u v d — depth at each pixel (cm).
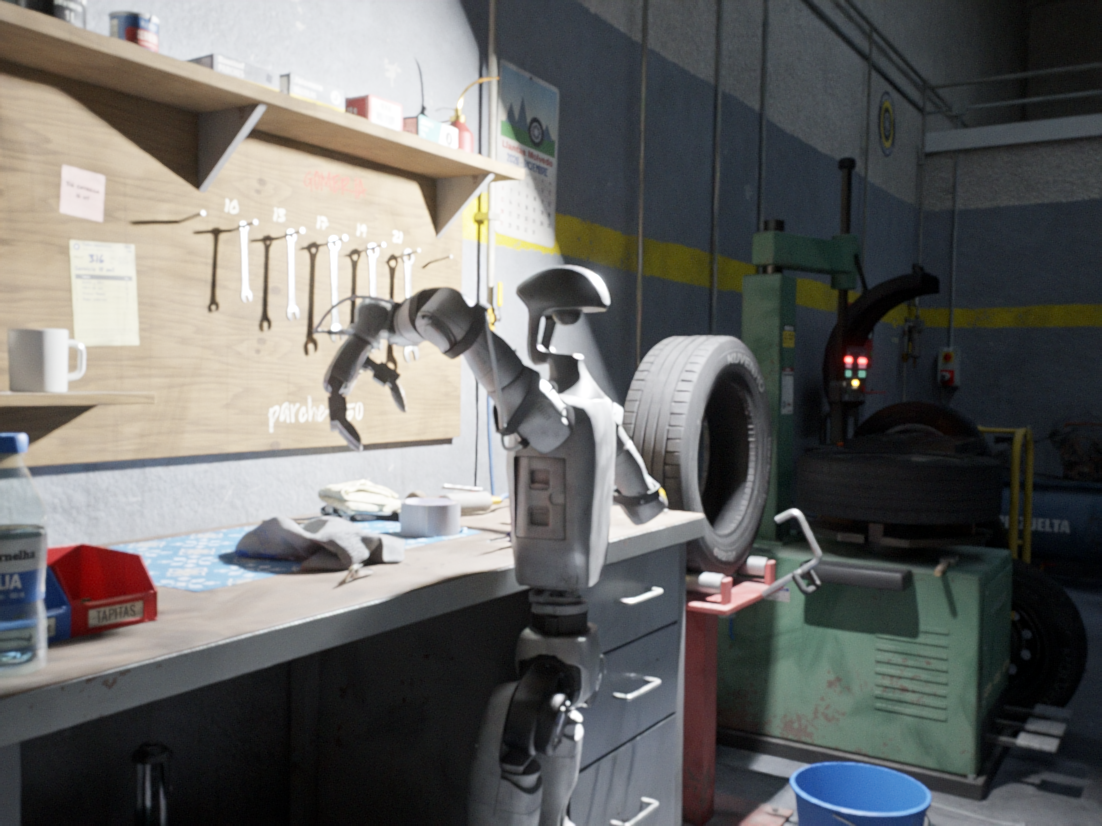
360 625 137.1
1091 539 582.8
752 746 329.7
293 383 215.8
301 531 161.5
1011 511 498.6
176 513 195.1
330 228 223.3
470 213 268.8
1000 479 316.2
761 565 278.9
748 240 430.4
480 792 151.8
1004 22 902.7
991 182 657.4
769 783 305.2
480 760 151.5
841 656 316.3
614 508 238.6
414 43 247.9
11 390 159.4
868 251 580.2
